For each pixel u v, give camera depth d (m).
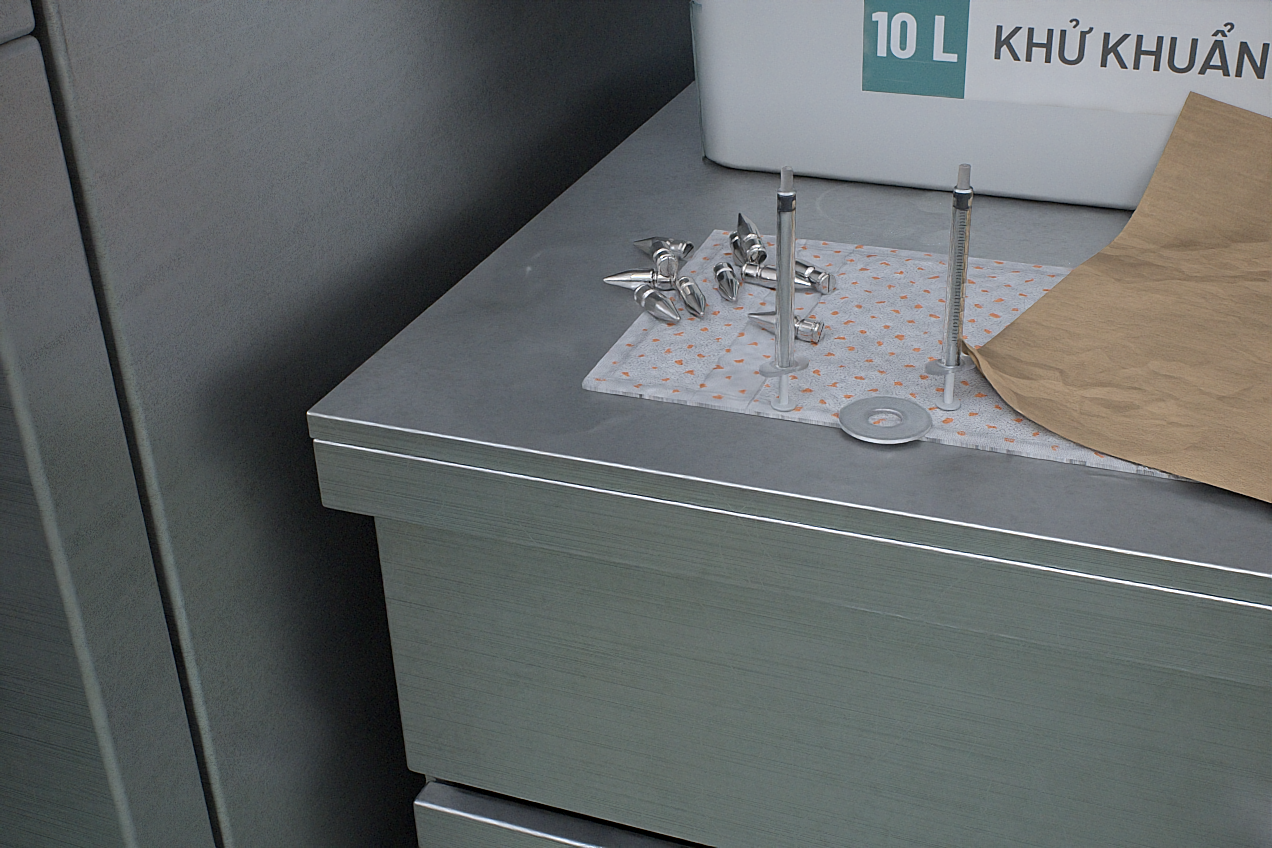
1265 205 0.734
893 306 0.682
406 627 0.696
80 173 0.524
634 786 0.690
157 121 0.553
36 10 0.498
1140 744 0.582
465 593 0.673
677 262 0.691
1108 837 0.608
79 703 0.577
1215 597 0.510
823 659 0.618
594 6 0.905
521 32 0.819
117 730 0.588
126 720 0.592
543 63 0.850
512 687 0.689
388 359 0.657
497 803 0.747
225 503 0.627
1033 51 0.749
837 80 0.795
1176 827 0.594
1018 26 0.746
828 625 0.610
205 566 0.620
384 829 0.806
